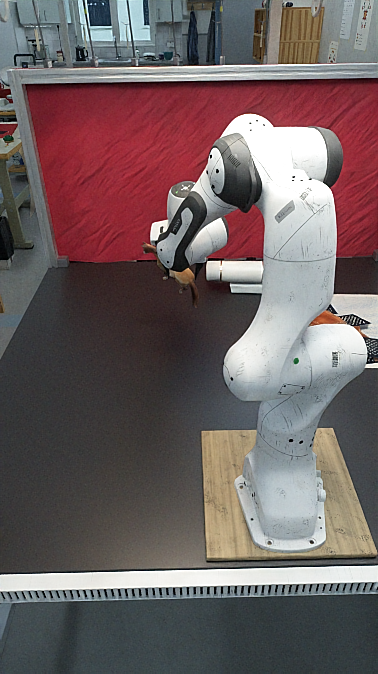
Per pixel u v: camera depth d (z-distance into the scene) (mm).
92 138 1648
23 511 962
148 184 1754
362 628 1463
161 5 7811
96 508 965
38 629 1473
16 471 1046
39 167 1681
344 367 768
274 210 673
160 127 1636
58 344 1445
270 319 728
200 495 988
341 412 1185
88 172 1714
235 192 692
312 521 867
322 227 659
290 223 658
